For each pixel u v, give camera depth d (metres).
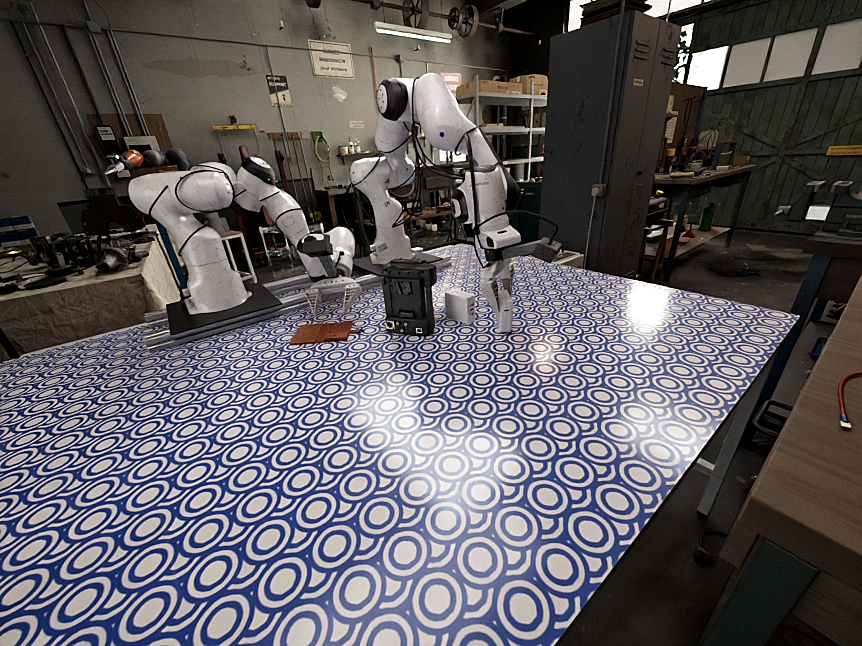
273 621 0.357
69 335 1.586
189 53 3.943
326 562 0.408
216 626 0.356
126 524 0.469
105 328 1.652
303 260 1.113
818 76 3.848
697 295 1.027
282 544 0.431
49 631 0.360
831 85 3.809
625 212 2.266
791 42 3.942
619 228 2.283
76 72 3.475
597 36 1.862
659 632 0.930
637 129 2.046
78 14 3.367
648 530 1.180
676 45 2.028
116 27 3.545
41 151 3.494
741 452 1.443
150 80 3.818
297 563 0.409
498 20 6.279
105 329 1.653
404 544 0.421
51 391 0.784
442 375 0.741
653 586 1.029
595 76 1.933
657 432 0.556
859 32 3.560
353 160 5.465
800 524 0.294
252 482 0.520
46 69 3.352
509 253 0.825
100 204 2.439
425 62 5.687
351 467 0.533
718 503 1.249
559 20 5.892
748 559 0.357
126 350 0.947
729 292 2.923
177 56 3.890
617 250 2.361
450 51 5.896
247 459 0.562
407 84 0.932
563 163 2.242
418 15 5.383
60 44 3.357
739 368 0.693
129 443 0.613
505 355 0.796
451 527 0.437
